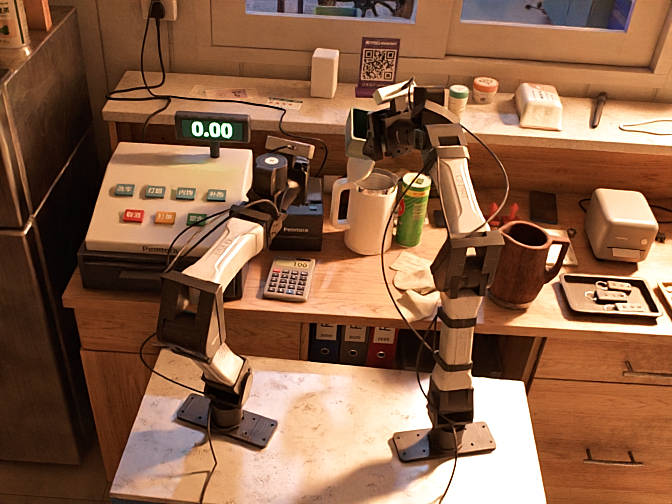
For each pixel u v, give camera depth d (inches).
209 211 64.13
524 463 55.73
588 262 70.94
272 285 64.99
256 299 64.35
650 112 76.82
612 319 64.27
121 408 72.72
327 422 58.15
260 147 79.47
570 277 67.92
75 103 73.64
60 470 84.64
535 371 67.01
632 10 74.74
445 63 77.50
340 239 72.19
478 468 55.19
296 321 63.86
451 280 49.16
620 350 64.84
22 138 61.13
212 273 45.33
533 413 70.47
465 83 78.79
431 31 75.60
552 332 63.34
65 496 81.90
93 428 86.98
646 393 68.10
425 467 55.06
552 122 72.24
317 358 76.98
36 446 81.43
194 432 56.76
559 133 71.83
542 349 65.39
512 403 60.61
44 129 65.86
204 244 61.99
